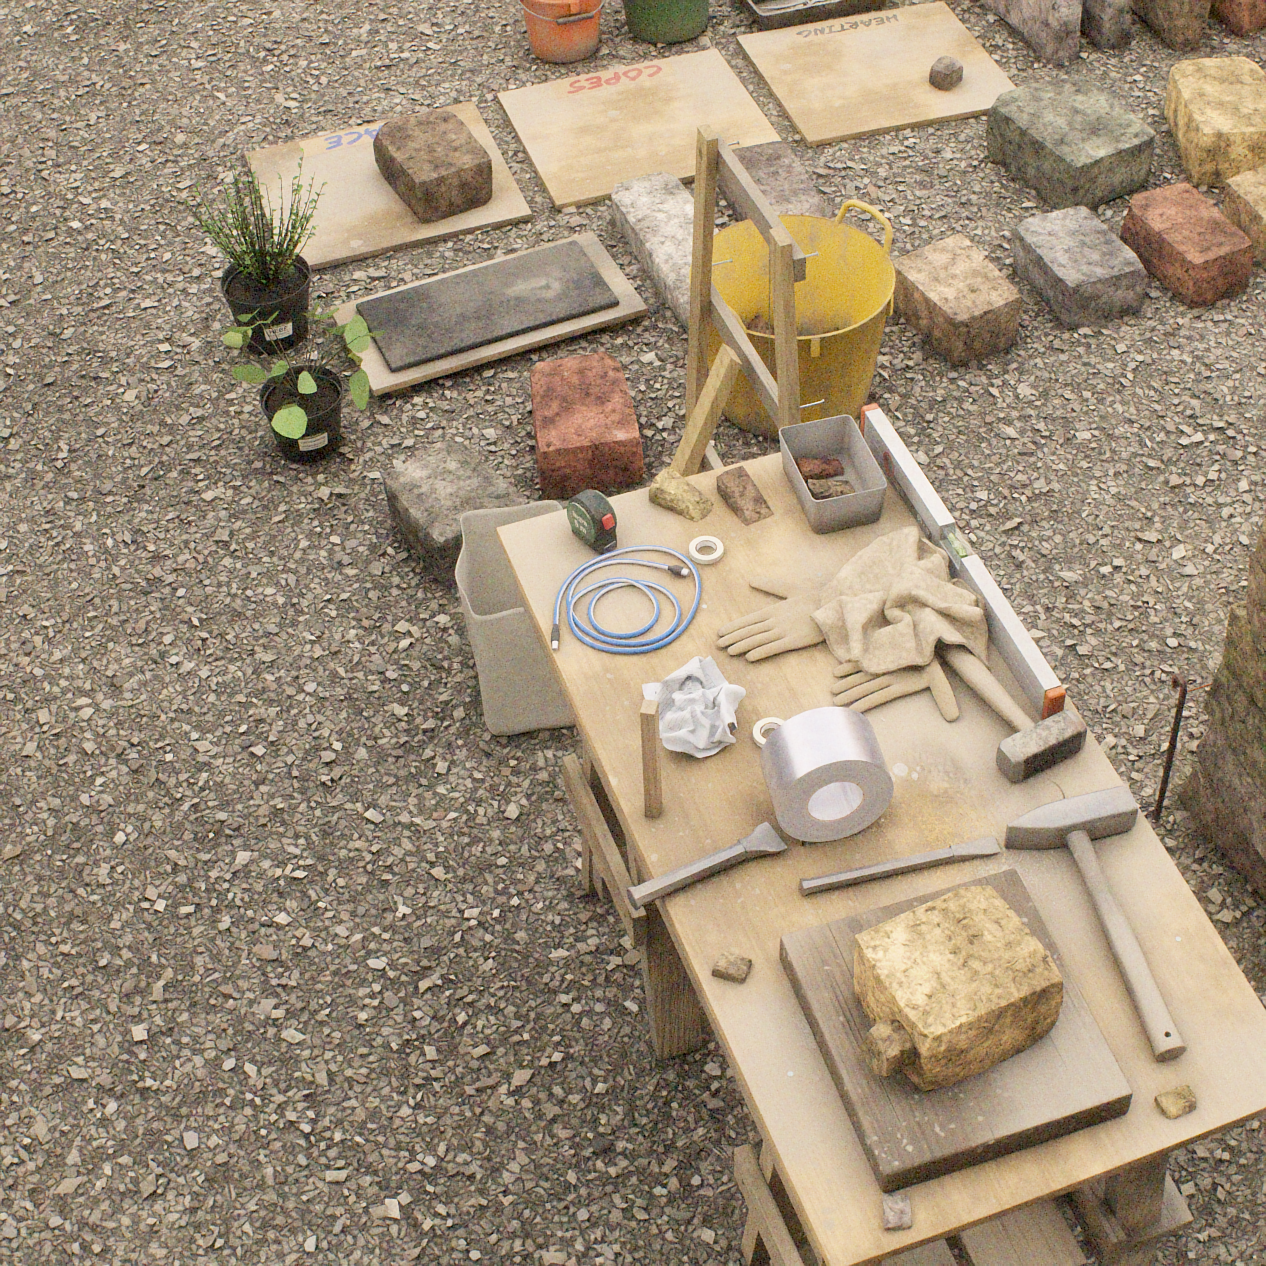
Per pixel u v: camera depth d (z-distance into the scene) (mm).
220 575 4141
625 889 3174
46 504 4290
